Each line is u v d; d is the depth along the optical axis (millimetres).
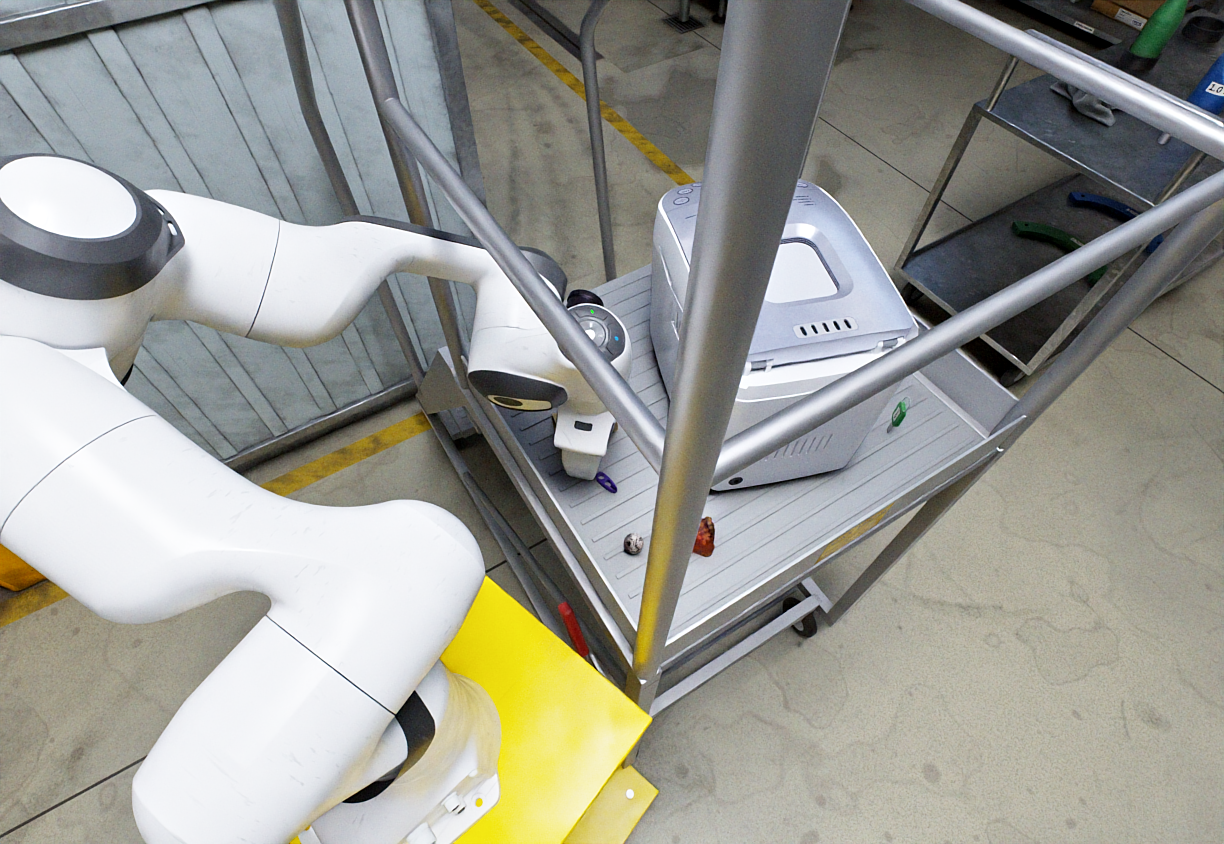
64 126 1174
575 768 696
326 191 1524
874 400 758
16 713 1684
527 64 3546
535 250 719
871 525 852
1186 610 1799
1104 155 1679
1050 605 1811
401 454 2122
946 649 1747
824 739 1626
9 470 359
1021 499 2000
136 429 398
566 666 756
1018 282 482
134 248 416
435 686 532
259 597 1853
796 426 410
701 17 3833
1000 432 865
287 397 1915
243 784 359
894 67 3480
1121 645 1747
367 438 2159
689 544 445
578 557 833
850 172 2957
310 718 380
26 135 1160
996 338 2114
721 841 1506
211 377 1728
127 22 1121
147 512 376
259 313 543
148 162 1290
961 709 1661
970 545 1916
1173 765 1583
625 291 1137
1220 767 1580
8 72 1082
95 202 400
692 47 3631
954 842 1500
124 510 372
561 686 743
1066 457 2084
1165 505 1983
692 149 3074
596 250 2676
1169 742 1612
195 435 1839
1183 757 1593
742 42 175
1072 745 1611
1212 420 2158
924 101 3286
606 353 645
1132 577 1854
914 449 943
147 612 386
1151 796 1547
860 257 762
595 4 1336
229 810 356
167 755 366
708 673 1554
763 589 776
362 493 2041
